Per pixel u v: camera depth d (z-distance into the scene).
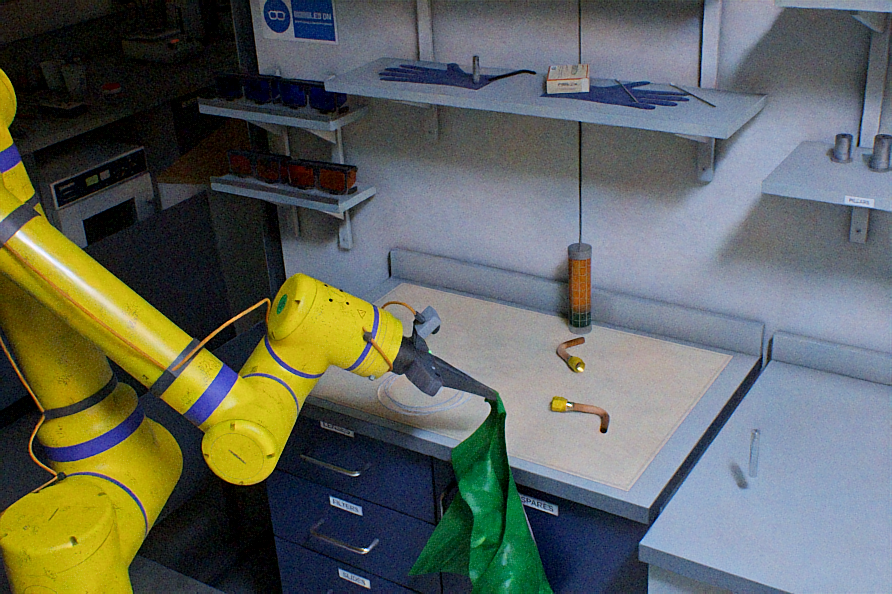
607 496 1.639
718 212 1.931
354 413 1.891
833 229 1.829
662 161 1.951
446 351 2.064
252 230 3.442
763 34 1.765
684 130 1.682
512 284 2.212
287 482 2.106
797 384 1.881
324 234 2.479
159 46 4.235
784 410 1.812
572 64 1.972
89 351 1.623
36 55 4.231
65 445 1.625
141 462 1.680
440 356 2.049
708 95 1.795
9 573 1.510
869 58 1.679
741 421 1.791
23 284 1.393
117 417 1.642
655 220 2.005
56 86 3.945
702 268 1.991
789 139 1.810
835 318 1.889
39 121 3.662
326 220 2.459
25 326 1.567
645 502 1.618
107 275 1.422
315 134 2.275
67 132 3.561
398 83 1.987
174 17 4.447
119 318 1.405
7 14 4.036
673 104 1.757
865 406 1.807
